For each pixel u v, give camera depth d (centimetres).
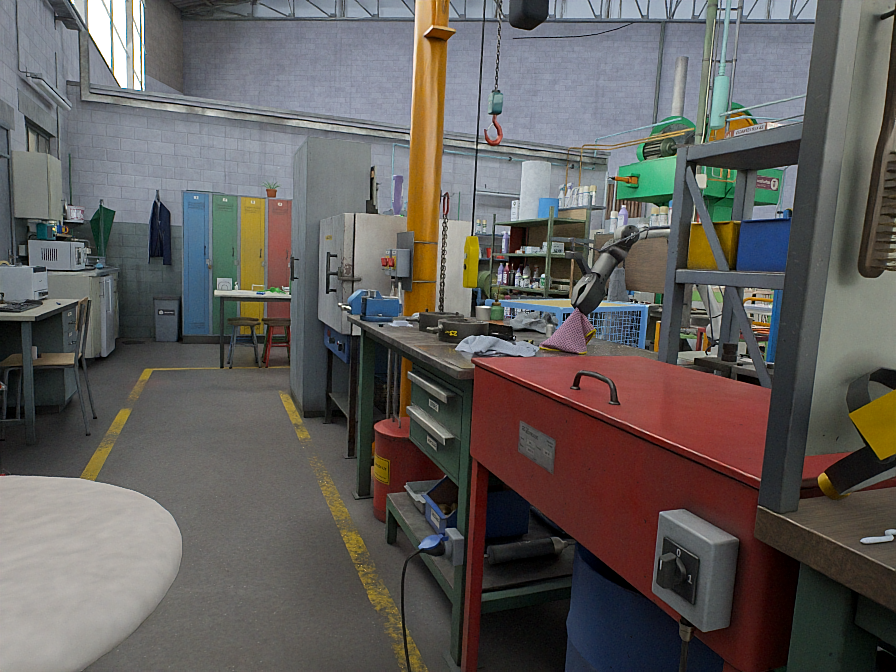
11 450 336.2
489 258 894.1
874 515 67.3
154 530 53.7
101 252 733.7
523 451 129.4
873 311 68.3
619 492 98.7
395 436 258.1
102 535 51.9
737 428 96.4
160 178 757.8
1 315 330.0
